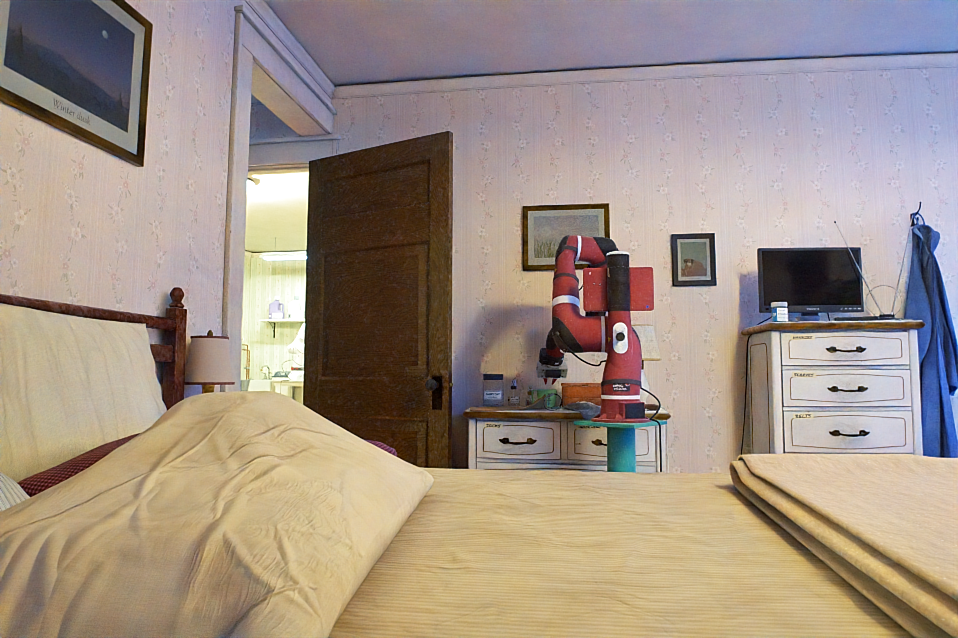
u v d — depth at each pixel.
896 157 3.008
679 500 1.323
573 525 1.108
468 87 3.332
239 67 2.423
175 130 2.062
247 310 8.068
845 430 2.551
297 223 6.623
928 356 2.798
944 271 2.936
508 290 3.223
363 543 0.778
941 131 2.988
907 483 1.175
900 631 0.628
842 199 3.029
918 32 2.836
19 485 1.151
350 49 3.056
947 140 2.981
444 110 3.350
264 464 0.857
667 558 0.904
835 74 3.081
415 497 1.159
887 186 3.004
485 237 3.263
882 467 1.311
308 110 3.096
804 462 1.360
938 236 2.861
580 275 3.178
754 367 2.896
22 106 1.437
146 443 0.922
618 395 2.284
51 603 0.580
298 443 1.000
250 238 7.350
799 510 1.027
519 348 3.191
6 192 1.420
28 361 1.287
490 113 3.313
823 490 1.117
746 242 3.077
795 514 1.012
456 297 3.258
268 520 0.698
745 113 3.128
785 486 1.162
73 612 0.574
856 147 3.039
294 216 6.328
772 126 3.104
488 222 3.267
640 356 2.352
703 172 3.134
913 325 2.523
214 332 2.288
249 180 5.061
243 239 2.465
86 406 1.392
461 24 2.837
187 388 2.119
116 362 1.534
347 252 3.207
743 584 0.786
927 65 3.012
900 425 2.530
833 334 2.589
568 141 3.243
